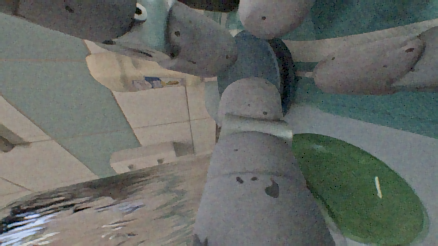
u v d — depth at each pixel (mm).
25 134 281
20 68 216
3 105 238
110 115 316
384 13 54
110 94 286
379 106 60
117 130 349
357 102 67
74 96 266
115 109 310
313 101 87
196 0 114
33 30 195
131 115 333
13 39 194
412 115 53
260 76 93
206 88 279
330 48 72
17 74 219
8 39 193
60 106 269
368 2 56
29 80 229
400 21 51
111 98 292
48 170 356
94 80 260
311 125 94
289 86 89
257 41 87
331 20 68
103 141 355
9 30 188
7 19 182
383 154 65
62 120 287
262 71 90
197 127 440
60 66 230
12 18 182
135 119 344
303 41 83
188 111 386
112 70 142
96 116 306
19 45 200
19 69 216
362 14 59
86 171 402
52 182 386
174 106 358
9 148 277
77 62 234
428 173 54
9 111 247
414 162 57
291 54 93
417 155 56
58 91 252
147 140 404
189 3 117
